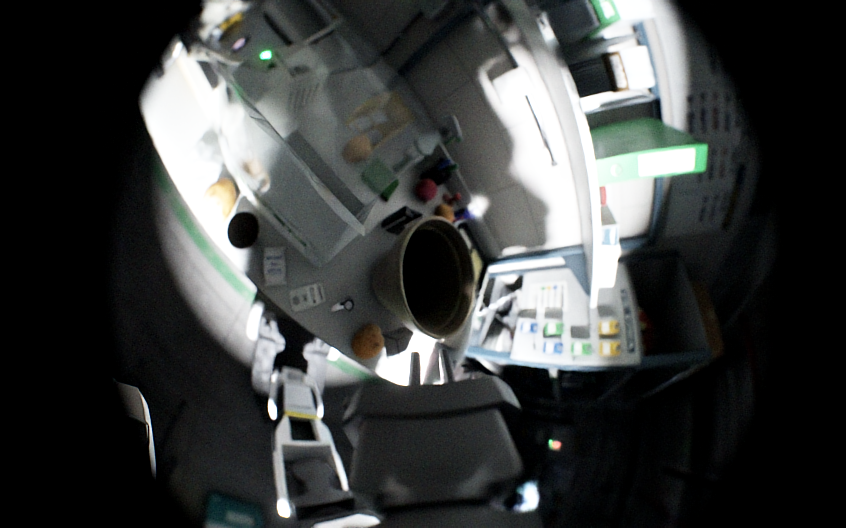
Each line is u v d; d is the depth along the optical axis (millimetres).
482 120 501
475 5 162
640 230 458
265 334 613
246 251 220
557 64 146
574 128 241
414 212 439
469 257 463
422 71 419
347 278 412
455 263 488
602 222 366
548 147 380
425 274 540
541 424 2995
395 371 489
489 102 444
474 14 211
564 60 135
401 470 51
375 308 466
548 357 587
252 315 579
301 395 419
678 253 355
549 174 541
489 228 862
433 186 577
